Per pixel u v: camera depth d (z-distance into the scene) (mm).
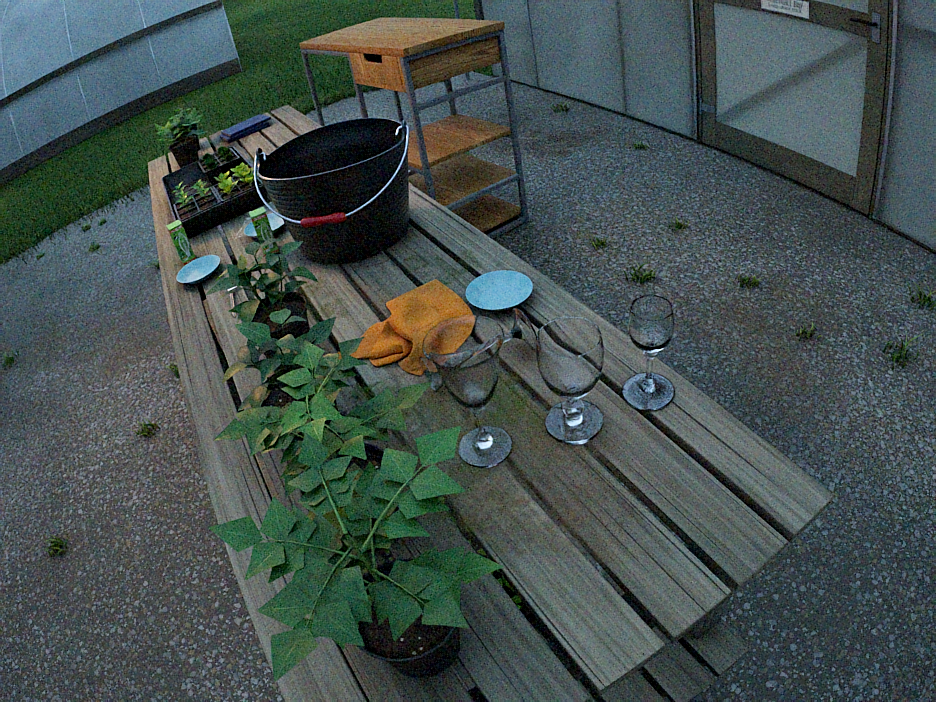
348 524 540
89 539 1717
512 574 673
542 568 673
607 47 3728
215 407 980
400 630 432
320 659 609
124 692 1265
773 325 2080
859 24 2089
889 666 1045
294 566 476
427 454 528
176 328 1199
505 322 1045
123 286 3136
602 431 824
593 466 780
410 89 2215
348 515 544
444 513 757
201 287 1428
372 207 1209
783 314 2118
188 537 1705
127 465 1988
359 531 533
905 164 2228
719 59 2983
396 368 993
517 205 3065
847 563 1307
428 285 1166
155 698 1257
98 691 1259
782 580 1325
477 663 589
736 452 754
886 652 1077
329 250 1254
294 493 813
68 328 2885
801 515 656
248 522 506
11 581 1568
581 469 780
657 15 3192
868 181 2480
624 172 3219
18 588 1545
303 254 1318
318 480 496
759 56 2728
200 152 2223
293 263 1327
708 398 838
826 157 2662
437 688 570
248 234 1460
